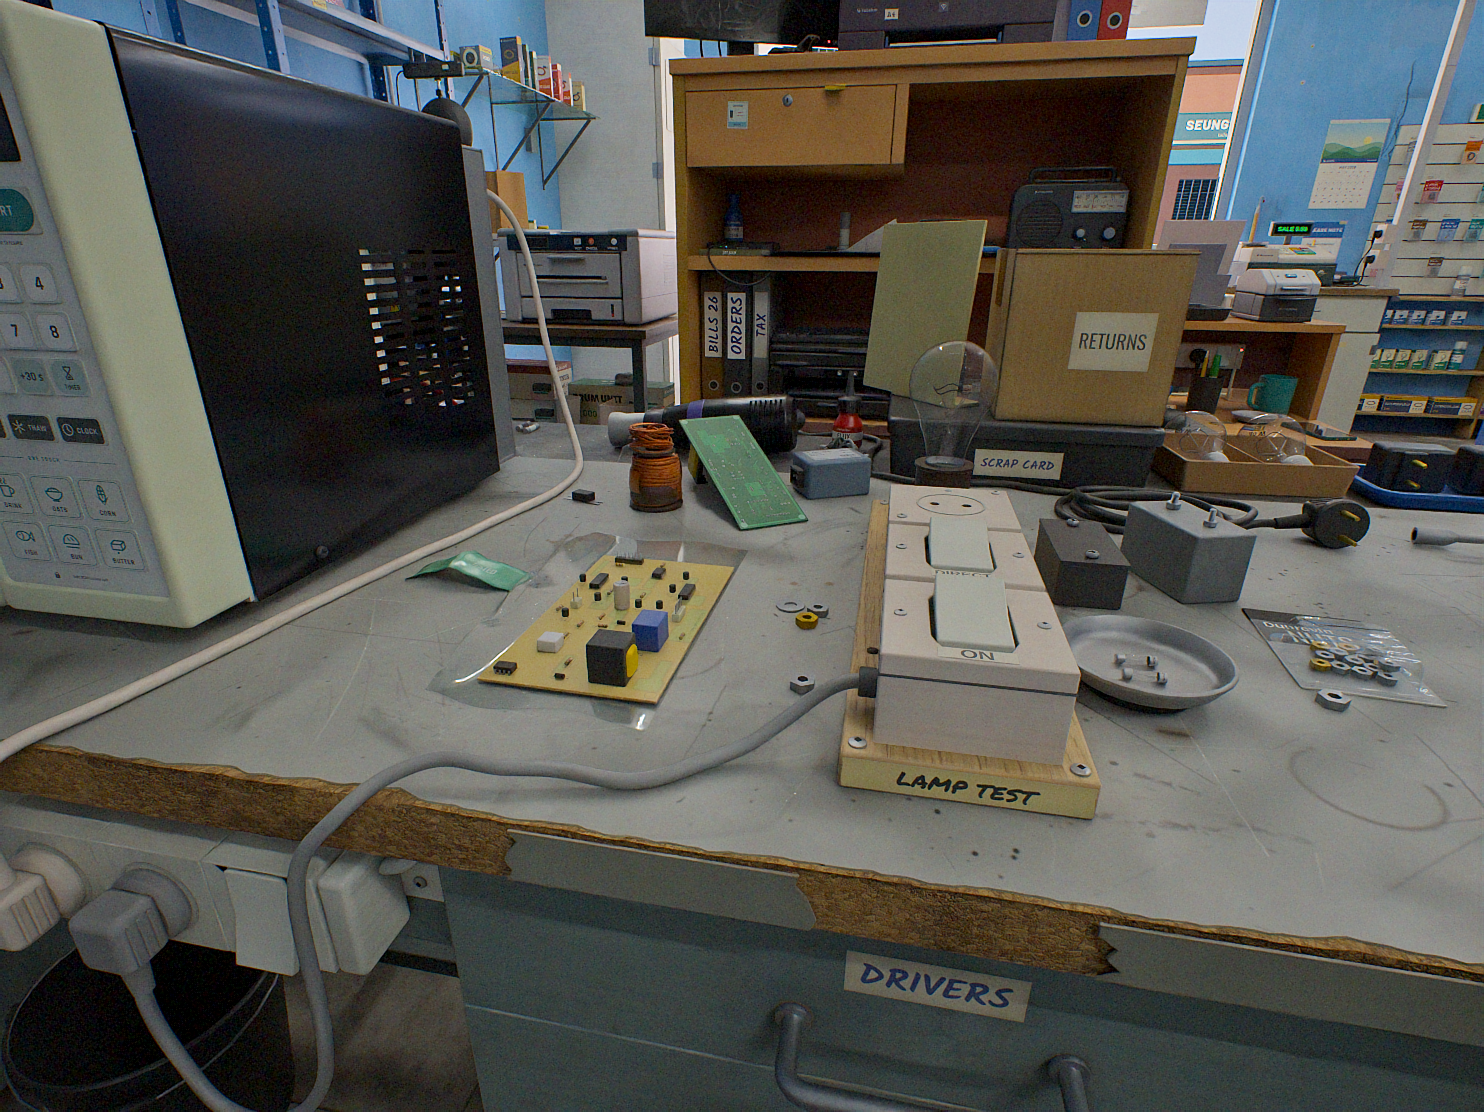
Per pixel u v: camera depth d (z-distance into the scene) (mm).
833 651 417
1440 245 4428
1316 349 1780
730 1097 350
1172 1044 286
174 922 341
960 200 1926
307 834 293
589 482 716
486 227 672
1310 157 4413
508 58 3113
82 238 333
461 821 297
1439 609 470
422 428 587
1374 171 4374
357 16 2195
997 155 1874
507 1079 380
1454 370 4558
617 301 2108
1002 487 707
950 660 290
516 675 384
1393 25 4128
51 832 350
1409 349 4598
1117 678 377
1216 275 2175
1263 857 277
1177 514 494
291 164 442
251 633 422
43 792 345
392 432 552
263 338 433
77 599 410
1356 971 237
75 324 348
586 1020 350
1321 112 4327
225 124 398
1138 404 691
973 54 1463
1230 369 1936
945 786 300
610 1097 368
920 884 264
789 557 544
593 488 698
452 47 3173
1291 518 577
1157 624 407
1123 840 285
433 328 628
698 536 582
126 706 364
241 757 328
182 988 1038
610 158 4126
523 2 3705
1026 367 698
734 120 1600
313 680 387
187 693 375
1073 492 640
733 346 1843
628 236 2041
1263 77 4321
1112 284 659
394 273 540
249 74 410
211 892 342
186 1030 1052
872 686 325
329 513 496
